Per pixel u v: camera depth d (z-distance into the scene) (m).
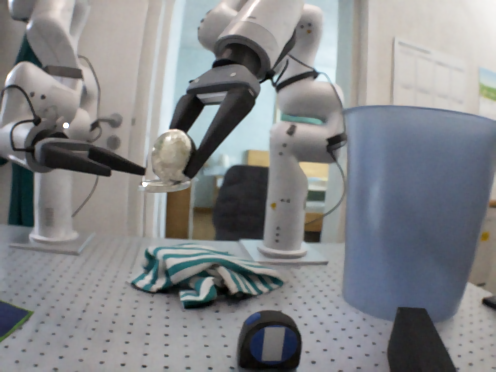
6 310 0.394
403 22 1.508
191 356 0.390
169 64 1.594
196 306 0.535
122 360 0.356
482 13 1.623
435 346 0.298
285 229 0.827
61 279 0.551
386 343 0.442
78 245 0.729
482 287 1.445
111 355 0.361
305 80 0.818
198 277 0.580
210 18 0.479
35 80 0.444
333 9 3.192
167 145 0.313
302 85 0.813
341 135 0.815
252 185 2.172
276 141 0.815
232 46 0.391
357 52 1.517
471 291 0.632
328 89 0.815
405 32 1.515
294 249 0.839
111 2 1.120
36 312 0.418
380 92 1.513
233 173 2.170
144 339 0.413
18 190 1.024
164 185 0.322
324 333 0.474
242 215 2.165
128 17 1.143
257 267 0.643
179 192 2.447
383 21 1.484
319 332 0.477
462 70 1.603
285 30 0.420
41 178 0.699
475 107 1.654
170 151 0.315
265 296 0.601
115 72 1.158
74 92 0.538
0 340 0.321
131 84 1.176
